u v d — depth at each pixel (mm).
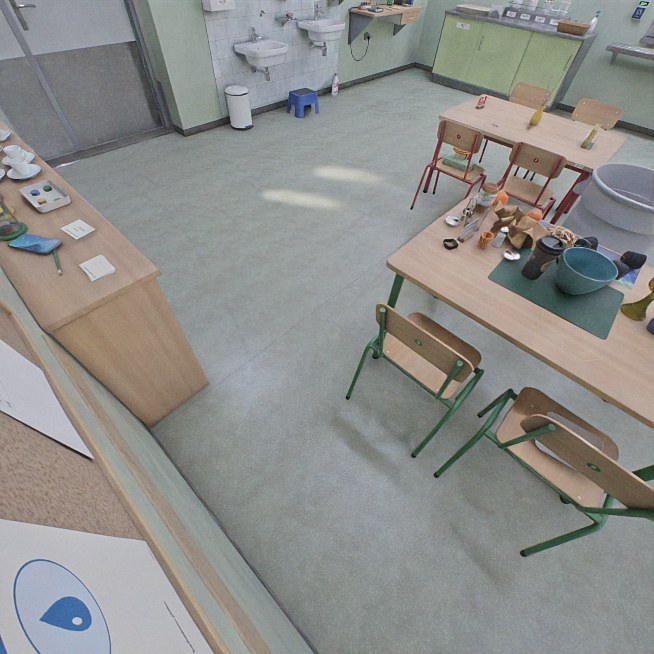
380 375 1777
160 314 1195
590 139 2192
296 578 1215
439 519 1359
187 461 1455
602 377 994
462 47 4601
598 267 1196
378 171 3219
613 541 1336
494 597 1207
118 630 234
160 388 1429
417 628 1144
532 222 1374
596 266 1201
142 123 3441
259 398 1660
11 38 2473
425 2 4971
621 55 3969
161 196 2765
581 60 4140
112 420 877
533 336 1082
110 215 2566
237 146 3417
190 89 3279
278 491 1397
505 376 1810
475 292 1200
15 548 203
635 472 1101
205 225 2541
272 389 1695
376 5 4320
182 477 1343
